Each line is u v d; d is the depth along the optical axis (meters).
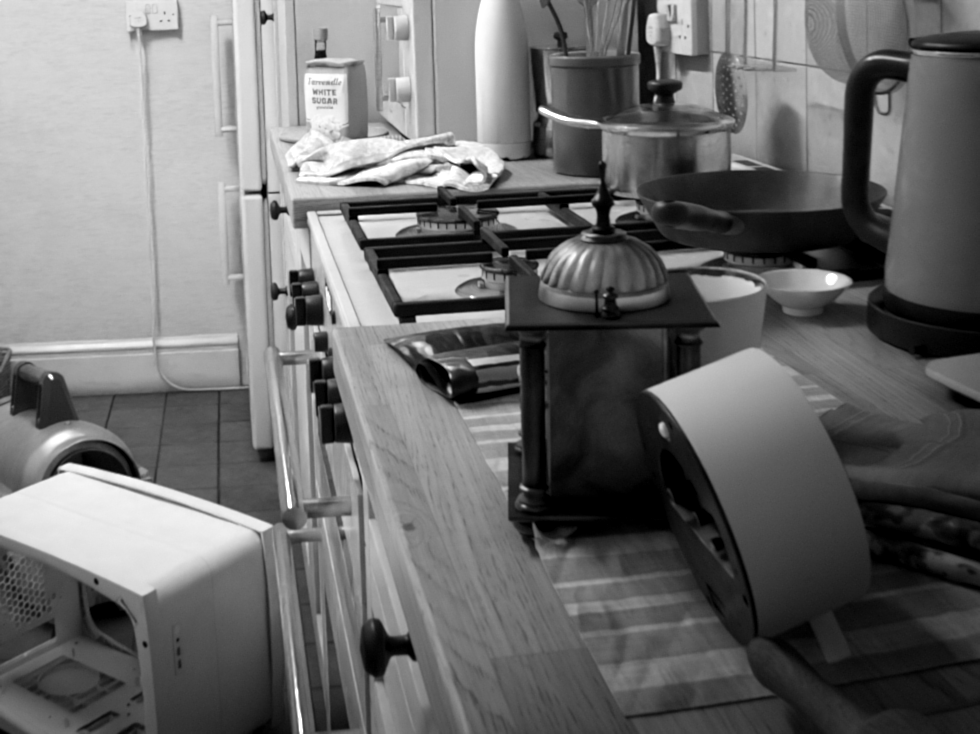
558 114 1.630
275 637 1.873
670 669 0.475
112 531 1.874
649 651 0.490
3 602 2.369
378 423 0.780
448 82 1.951
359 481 1.048
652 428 0.515
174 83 3.635
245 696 1.830
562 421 0.610
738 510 0.446
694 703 0.449
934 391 0.775
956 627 0.483
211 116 3.649
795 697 0.415
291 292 1.562
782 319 0.964
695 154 1.403
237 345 3.676
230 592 1.805
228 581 1.801
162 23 3.589
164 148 3.642
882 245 0.966
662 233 1.205
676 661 0.481
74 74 3.607
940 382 0.753
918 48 0.922
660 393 0.496
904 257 0.881
